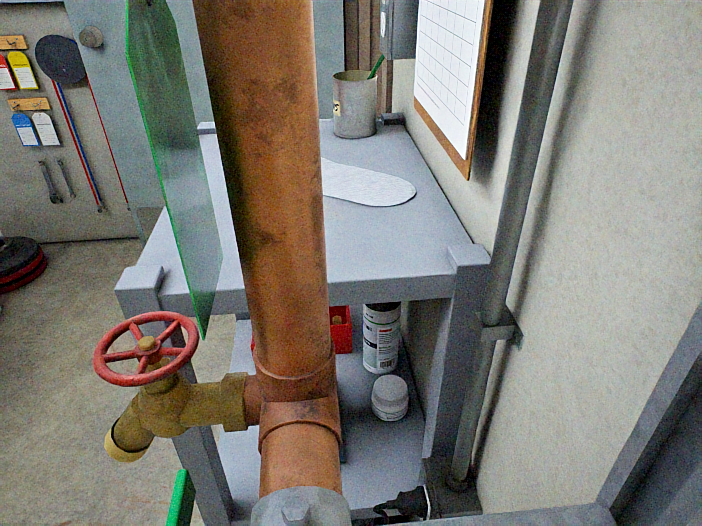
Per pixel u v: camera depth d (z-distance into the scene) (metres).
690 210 0.204
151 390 0.255
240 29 0.150
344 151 0.686
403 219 0.517
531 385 0.374
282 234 0.194
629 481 0.230
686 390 0.203
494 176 0.419
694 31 0.196
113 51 1.634
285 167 0.178
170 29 0.186
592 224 0.277
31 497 1.219
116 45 1.625
